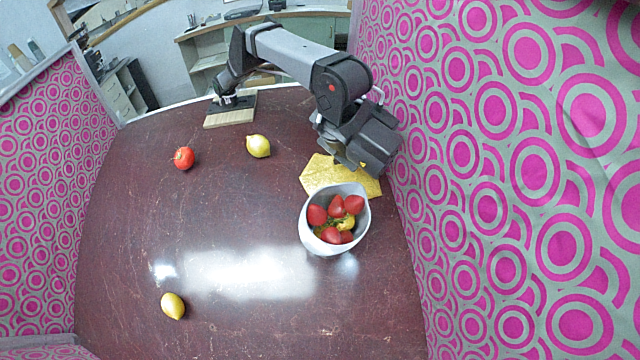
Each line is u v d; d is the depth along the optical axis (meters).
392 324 0.321
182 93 1.873
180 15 1.098
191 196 0.468
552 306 0.056
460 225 0.251
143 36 1.062
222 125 0.612
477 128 0.204
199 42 1.425
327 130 0.293
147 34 1.072
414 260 0.394
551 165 0.093
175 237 0.399
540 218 0.106
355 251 0.419
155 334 0.233
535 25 0.063
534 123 0.110
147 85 1.465
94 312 0.176
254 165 0.534
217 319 0.305
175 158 0.467
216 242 0.409
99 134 0.473
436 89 0.277
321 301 0.355
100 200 0.408
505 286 0.138
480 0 0.116
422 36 0.269
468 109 0.215
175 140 0.579
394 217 0.467
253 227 0.438
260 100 0.695
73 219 0.278
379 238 0.437
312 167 0.526
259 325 0.313
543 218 0.101
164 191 0.468
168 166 0.517
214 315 0.309
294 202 0.480
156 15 0.957
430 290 0.317
